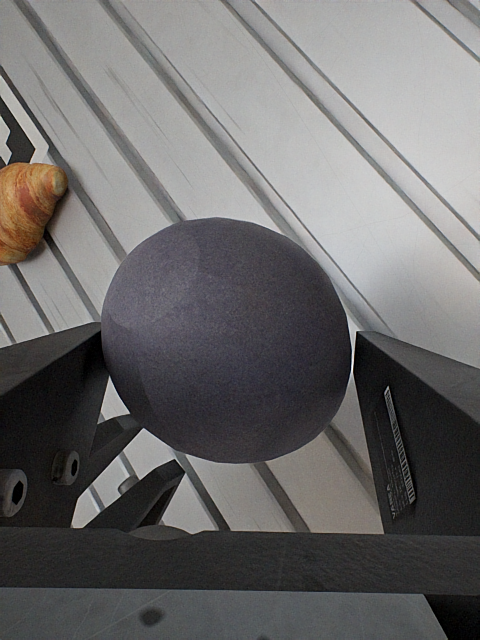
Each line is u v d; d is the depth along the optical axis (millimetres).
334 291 100
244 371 82
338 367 96
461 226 177
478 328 168
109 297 91
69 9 271
